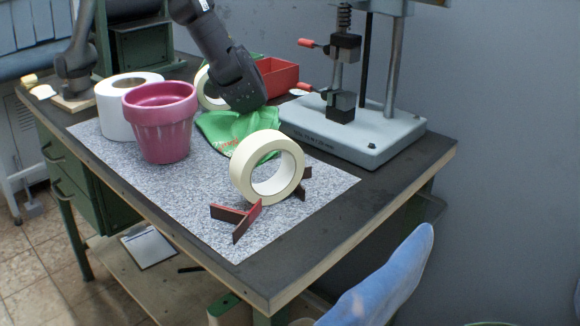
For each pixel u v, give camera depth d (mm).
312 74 1146
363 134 790
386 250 1188
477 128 864
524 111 771
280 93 1060
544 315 873
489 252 943
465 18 791
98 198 1018
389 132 801
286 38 1163
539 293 869
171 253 1489
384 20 929
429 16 847
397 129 814
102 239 1542
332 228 603
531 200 822
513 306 934
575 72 664
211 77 795
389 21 921
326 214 633
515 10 708
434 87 905
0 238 1786
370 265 1257
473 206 937
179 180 707
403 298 724
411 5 744
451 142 858
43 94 1083
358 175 734
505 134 820
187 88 773
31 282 1556
